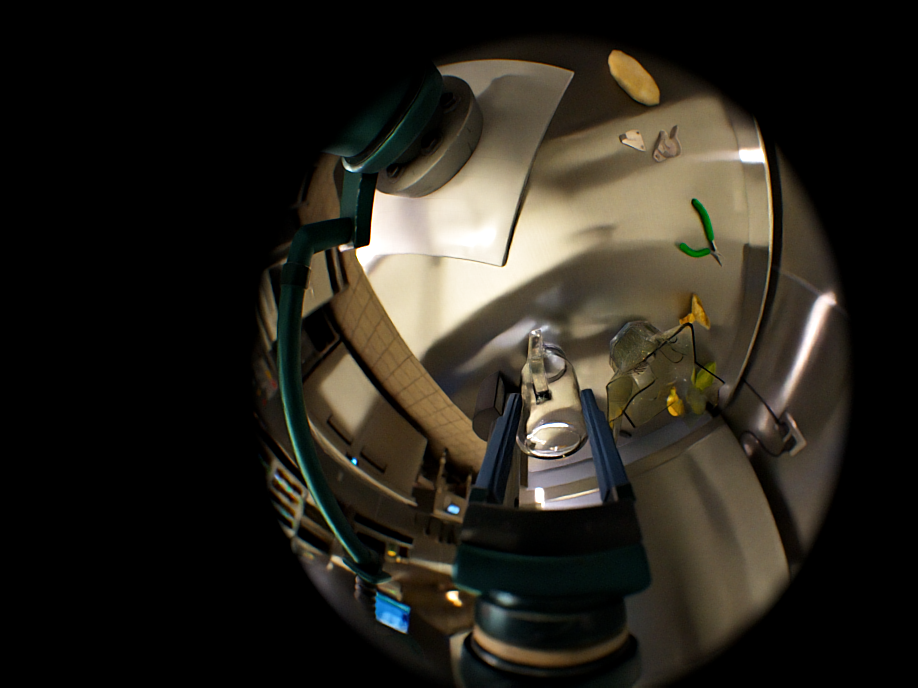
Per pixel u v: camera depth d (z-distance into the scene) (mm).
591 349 272
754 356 241
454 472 2561
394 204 90
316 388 388
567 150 102
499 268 187
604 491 77
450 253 154
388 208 89
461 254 157
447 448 1984
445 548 1547
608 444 99
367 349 962
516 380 297
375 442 916
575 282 207
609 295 219
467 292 199
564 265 193
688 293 214
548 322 238
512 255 179
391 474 964
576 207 149
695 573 147
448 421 1612
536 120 67
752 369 257
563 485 524
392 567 512
